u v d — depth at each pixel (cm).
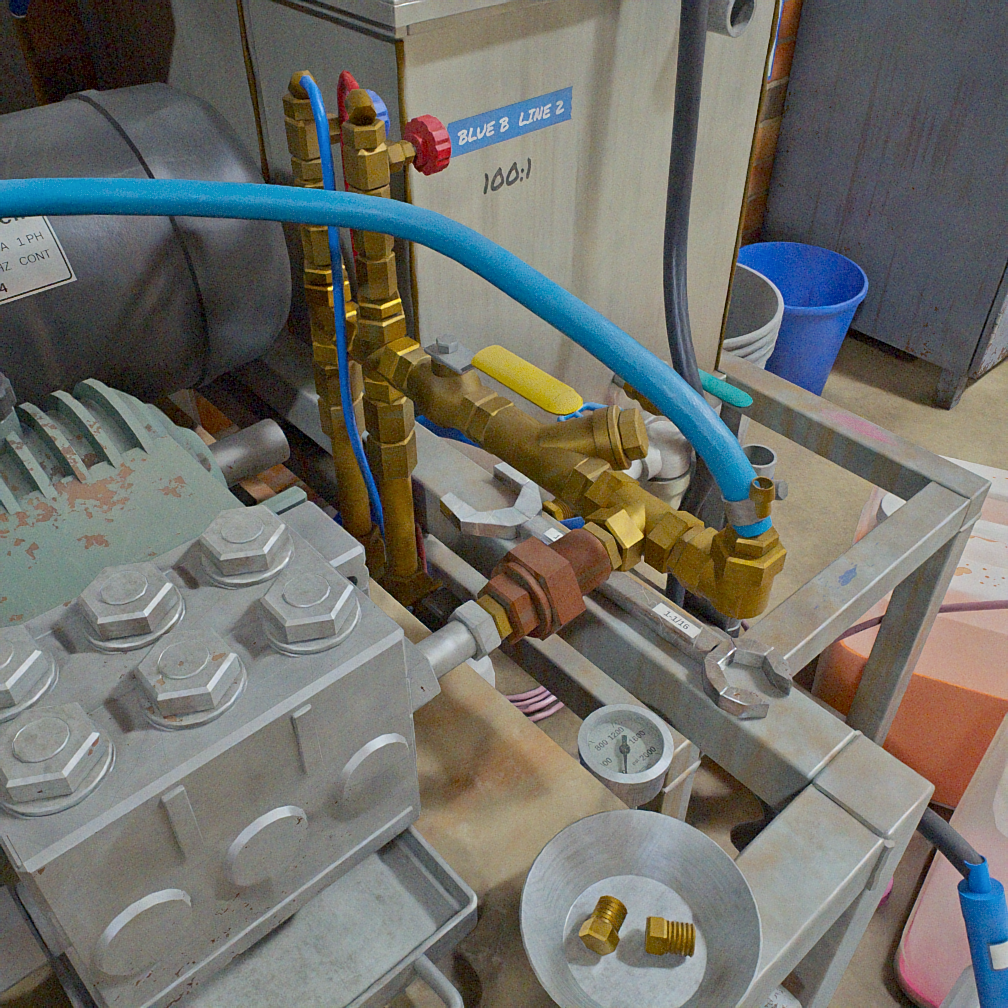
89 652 32.6
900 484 95.8
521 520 63.0
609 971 41.2
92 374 57.3
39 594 36.8
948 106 171.9
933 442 190.6
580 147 75.6
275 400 81.0
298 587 32.9
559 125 72.9
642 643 56.6
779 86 192.2
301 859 35.7
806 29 185.3
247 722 30.4
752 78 86.0
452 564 83.8
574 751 135.8
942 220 181.5
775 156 202.1
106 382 58.5
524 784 49.4
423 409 54.0
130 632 32.4
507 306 78.8
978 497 91.6
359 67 64.4
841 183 193.6
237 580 34.7
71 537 38.7
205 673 30.1
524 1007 41.1
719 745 54.4
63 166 54.9
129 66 91.3
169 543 39.1
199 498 40.8
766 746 51.3
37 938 30.5
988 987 70.4
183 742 29.8
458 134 66.8
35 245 53.1
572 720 139.9
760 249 199.2
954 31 165.8
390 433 60.5
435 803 48.5
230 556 34.3
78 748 28.0
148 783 28.7
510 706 53.1
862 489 179.6
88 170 55.4
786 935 43.5
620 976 41.0
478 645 40.3
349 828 37.0
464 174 69.0
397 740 35.7
